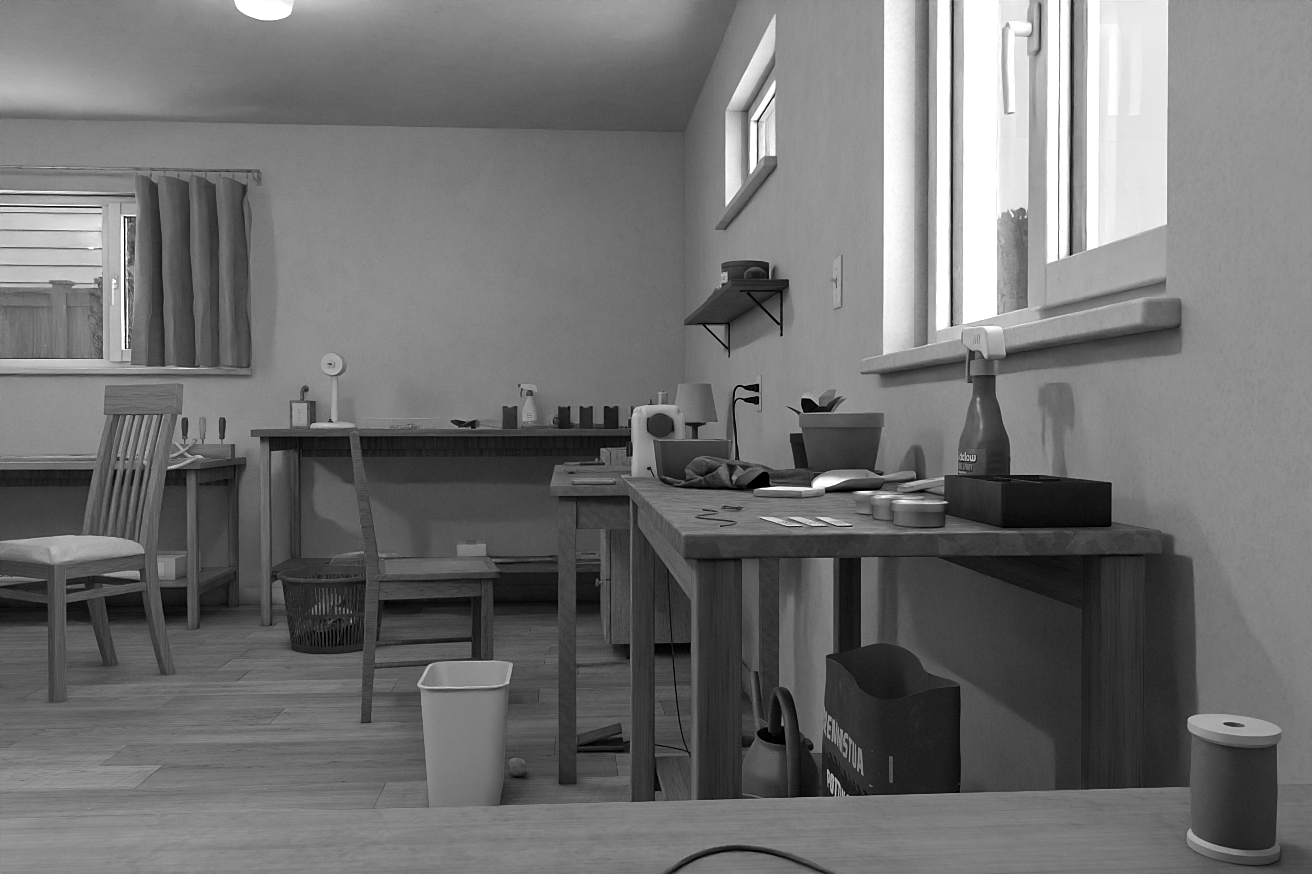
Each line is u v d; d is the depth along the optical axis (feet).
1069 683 4.383
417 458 18.226
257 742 10.233
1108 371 4.064
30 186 17.684
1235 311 3.293
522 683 12.557
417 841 1.329
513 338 18.317
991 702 5.188
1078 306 4.900
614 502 9.067
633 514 6.828
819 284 8.686
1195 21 3.499
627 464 13.797
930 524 3.604
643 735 6.855
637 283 18.462
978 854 1.288
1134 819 1.401
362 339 18.126
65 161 17.719
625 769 9.429
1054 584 3.961
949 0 6.767
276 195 17.984
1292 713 3.038
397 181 18.130
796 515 4.087
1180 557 3.590
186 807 8.499
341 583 14.072
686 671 13.158
